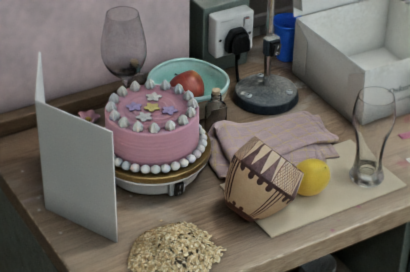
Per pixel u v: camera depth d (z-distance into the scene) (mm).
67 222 1635
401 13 2046
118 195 1696
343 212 1670
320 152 1779
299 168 1663
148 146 1637
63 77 1874
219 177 1733
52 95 1881
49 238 1601
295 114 1868
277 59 2085
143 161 1655
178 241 1561
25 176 1736
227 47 1959
